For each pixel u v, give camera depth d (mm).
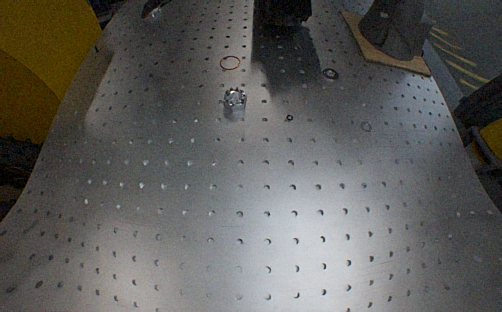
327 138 524
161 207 454
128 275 384
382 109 565
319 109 560
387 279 375
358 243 418
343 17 760
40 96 661
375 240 418
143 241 420
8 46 511
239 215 461
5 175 840
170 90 590
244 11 766
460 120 1512
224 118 548
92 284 362
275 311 363
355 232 428
